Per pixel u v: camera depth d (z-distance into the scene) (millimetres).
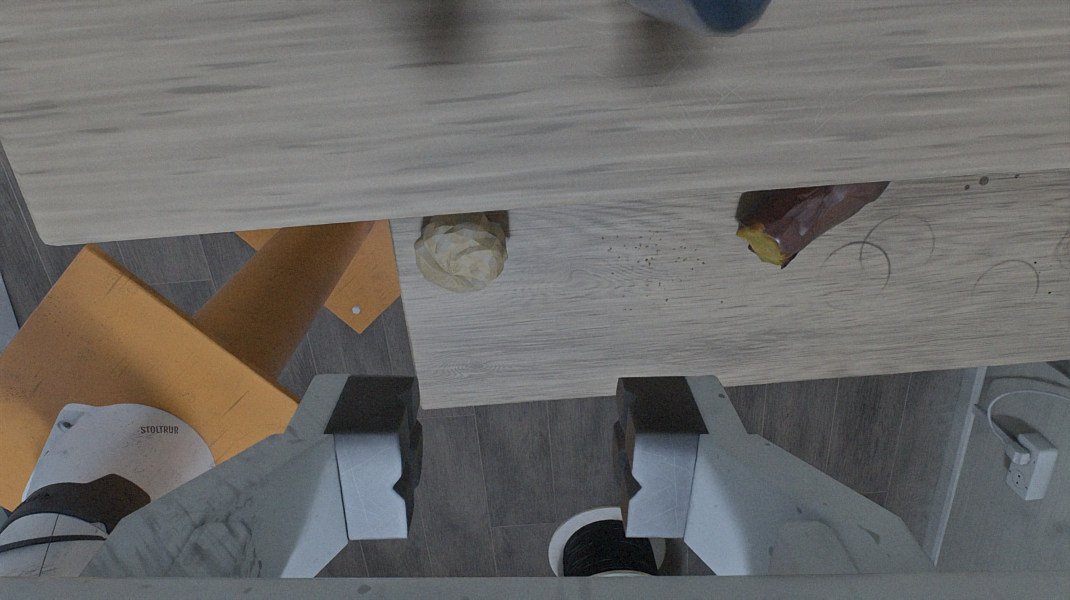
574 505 1914
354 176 155
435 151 153
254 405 673
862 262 656
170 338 638
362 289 1594
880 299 675
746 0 68
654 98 149
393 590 51
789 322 683
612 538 1854
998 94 150
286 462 77
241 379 659
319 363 1692
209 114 148
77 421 649
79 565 525
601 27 142
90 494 570
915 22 143
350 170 154
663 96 149
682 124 152
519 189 157
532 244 639
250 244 1538
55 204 155
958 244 651
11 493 713
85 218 157
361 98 147
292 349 958
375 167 154
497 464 1844
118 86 145
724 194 623
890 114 152
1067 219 643
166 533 66
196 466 676
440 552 1978
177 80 144
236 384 662
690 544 91
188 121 148
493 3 140
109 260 607
